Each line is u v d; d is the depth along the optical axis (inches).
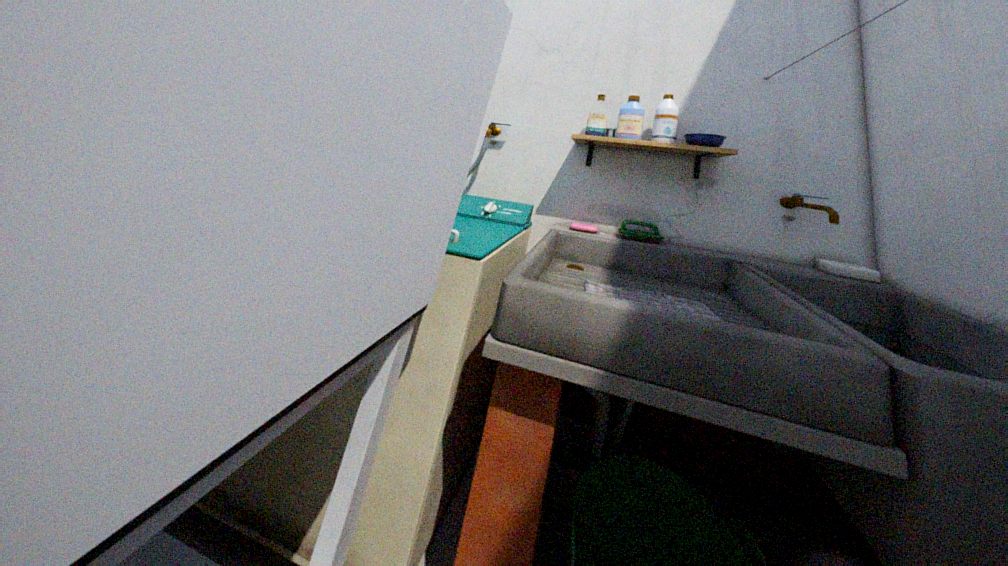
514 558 17.41
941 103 30.25
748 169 39.95
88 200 6.28
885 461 14.16
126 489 7.53
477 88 22.71
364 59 12.40
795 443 14.93
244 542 22.83
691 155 41.90
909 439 14.46
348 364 14.56
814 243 36.10
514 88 50.72
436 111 17.98
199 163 7.89
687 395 16.34
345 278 13.26
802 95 41.41
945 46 30.75
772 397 15.61
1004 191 24.43
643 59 47.69
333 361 13.35
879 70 38.16
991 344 22.01
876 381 15.03
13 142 5.39
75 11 5.78
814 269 34.02
